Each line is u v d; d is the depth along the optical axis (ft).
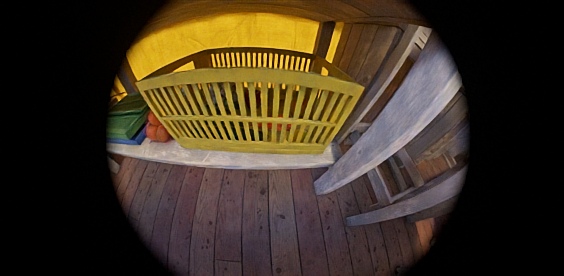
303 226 1.297
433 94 0.272
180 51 1.461
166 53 1.362
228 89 0.608
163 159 0.875
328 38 1.441
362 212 1.465
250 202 1.430
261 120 0.802
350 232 1.248
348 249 1.072
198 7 0.564
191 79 0.490
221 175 1.612
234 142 0.997
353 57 1.420
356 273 0.800
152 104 0.544
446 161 2.813
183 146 0.992
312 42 1.824
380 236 1.159
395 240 1.065
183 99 0.600
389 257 0.878
